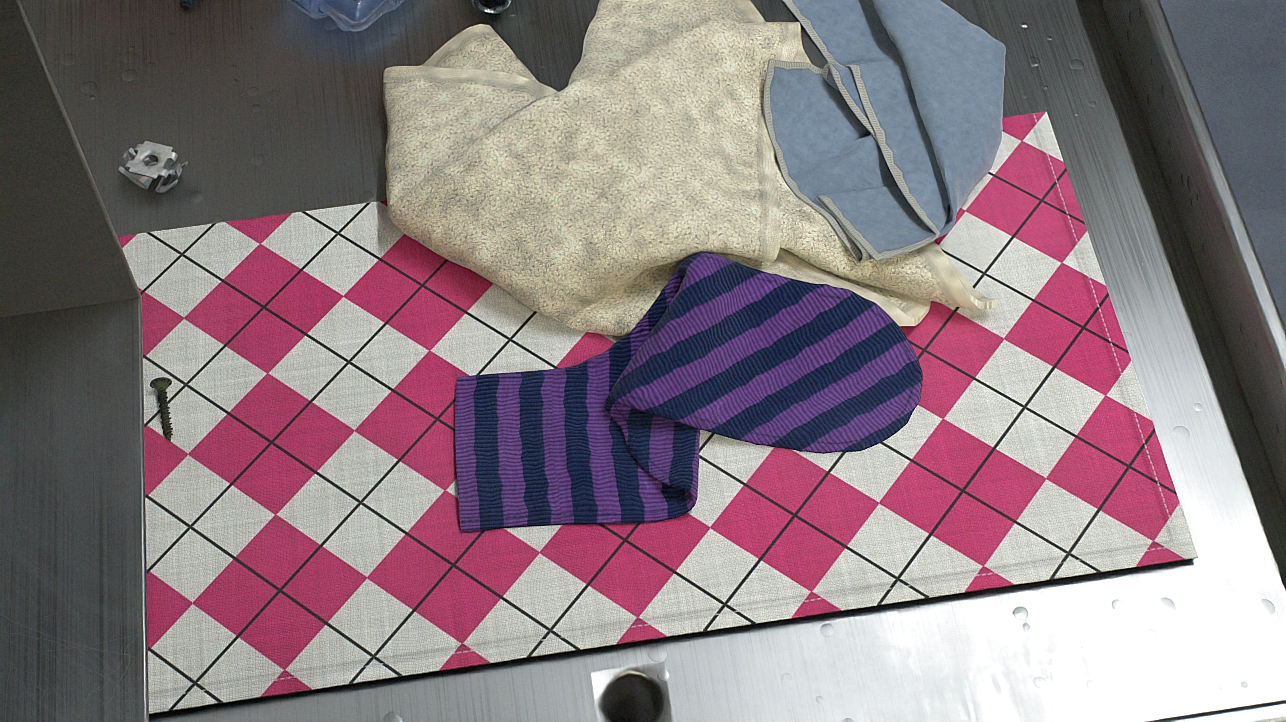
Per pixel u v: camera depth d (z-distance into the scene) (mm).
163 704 852
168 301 967
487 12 1053
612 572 881
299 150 1015
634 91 964
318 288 969
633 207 931
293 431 925
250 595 879
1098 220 981
